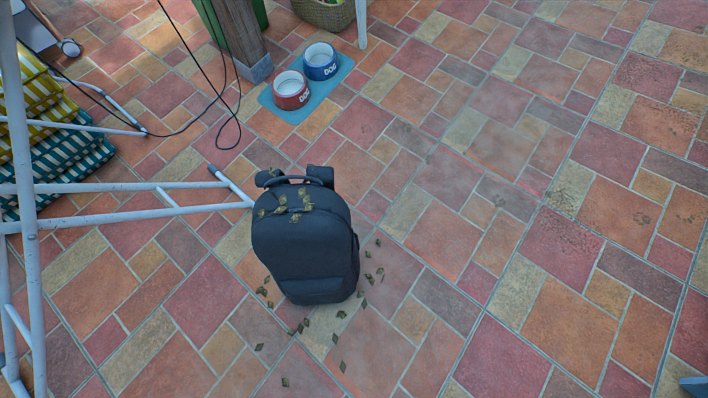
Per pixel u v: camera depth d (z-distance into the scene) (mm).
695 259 1105
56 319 1147
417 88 1539
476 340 1027
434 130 1419
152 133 1513
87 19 1937
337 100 1538
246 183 1355
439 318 1064
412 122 1447
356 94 1551
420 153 1368
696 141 1305
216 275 1180
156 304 1146
